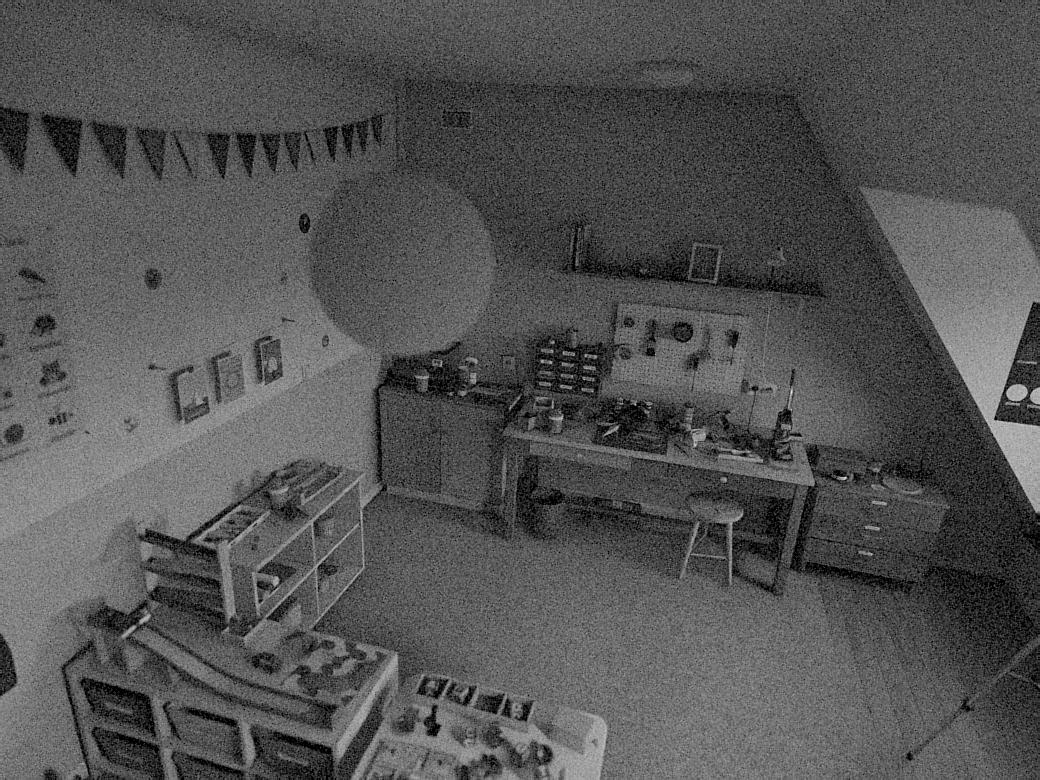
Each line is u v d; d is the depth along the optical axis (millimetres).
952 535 3920
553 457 3717
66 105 1971
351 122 3484
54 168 1962
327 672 2251
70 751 2317
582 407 3942
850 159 2854
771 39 1933
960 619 3532
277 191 2972
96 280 2149
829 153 3279
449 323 1138
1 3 1763
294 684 2194
